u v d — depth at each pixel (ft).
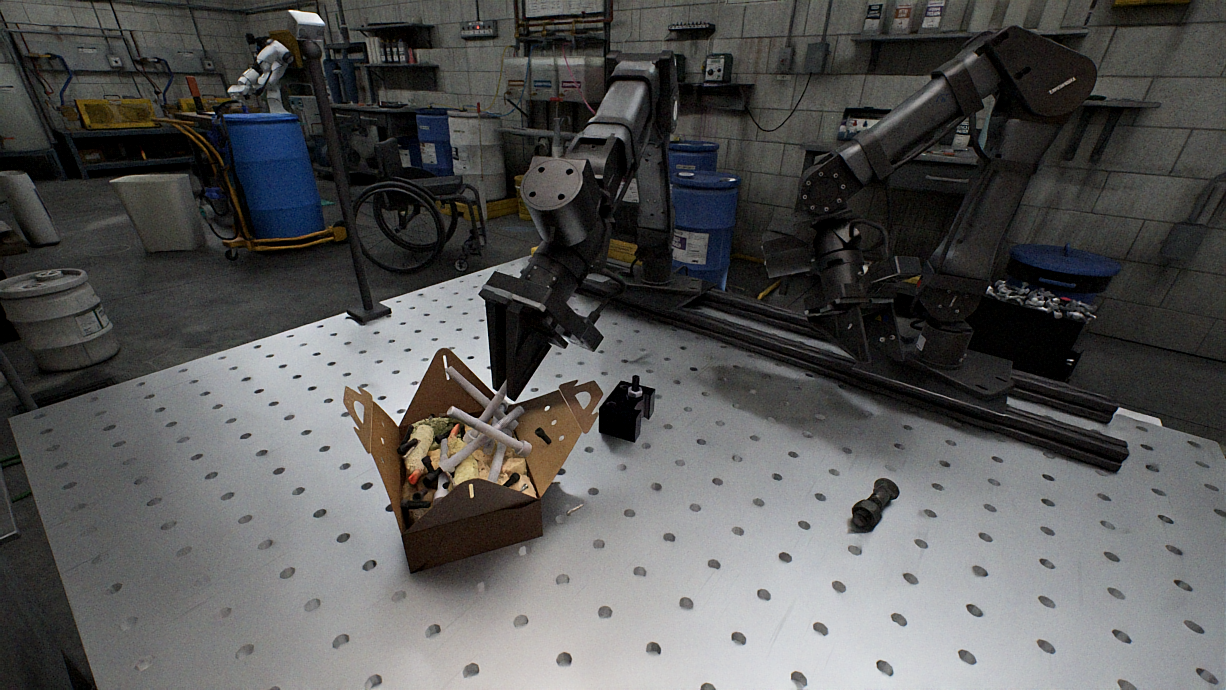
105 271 10.654
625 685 1.248
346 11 18.869
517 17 13.833
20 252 11.535
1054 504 1.825
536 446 1.761
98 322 7.180
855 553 1.650
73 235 12.942
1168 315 8.173
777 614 1.424
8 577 2.464
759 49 10.538
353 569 1.528
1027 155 1.948
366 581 1.492
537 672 1.272
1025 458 2.049
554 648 1.326
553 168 1.527
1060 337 6.716
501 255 12.143
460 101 16.757
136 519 1.682
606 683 1.252
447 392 1.960
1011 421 2.146
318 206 12.159
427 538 1.470
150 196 11.267
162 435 2.075
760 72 10.685
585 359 2.711
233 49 23.772
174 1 21.743
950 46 8.655
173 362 7.356
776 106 10.728
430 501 1.615
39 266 10.849
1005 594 1.494
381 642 1.332
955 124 1.949
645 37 11.987
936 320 2.361
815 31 9.804
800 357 2.668
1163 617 1.438
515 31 13.499
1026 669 1.301
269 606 1.416
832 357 2.601
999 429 2.185
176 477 1.861
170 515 1.700
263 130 10.677
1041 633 1.389
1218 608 1.467
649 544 1.631
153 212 11.430
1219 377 7.550
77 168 19.616
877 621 1.411
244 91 13.469
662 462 1.986
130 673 1.251
